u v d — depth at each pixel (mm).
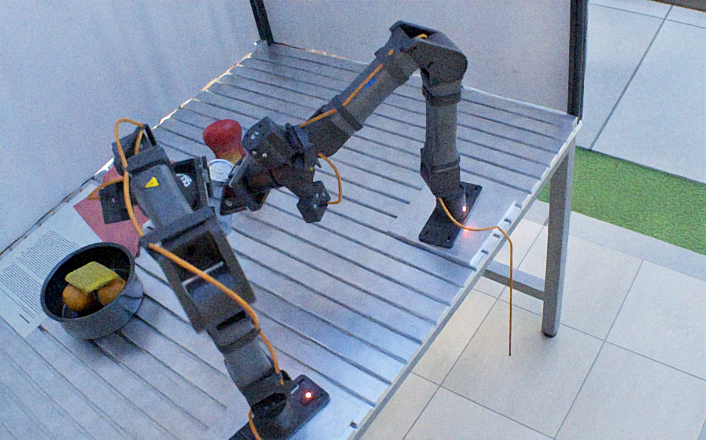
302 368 1183
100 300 1329
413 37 1127
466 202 1380
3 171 1522
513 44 1536
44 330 1380
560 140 1513
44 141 1592
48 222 1636
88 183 1726
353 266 1340
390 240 1373
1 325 1397
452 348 2162
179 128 1832
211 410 1151
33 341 1345
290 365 1193
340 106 1098
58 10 1500
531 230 2471
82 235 1571
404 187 1483
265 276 1364
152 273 1432
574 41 1389
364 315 1256
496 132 1566
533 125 1560
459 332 2203
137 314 1350
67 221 1623
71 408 1202
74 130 1653
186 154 1754
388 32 1775
